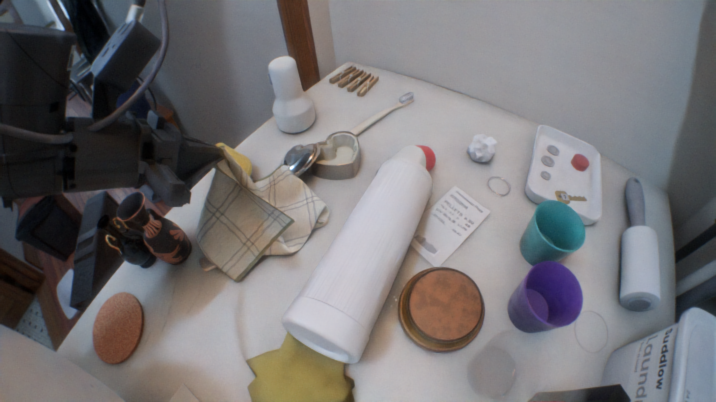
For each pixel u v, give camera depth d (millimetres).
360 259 228
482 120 459
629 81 299
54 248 1332
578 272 297
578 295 230
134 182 181
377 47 533
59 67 98
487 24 379
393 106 477
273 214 308
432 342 248
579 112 391
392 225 257
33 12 2301
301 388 224
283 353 242
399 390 246
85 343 263
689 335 137
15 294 1107
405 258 325
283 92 396
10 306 1073
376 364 261
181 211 380
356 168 391
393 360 263
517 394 231
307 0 455
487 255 320
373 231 248
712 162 266
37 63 82
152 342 272
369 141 436
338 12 508
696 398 109
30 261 1289
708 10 154
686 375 121
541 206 292
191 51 915
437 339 241
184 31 833
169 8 765
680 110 265
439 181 385
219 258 308
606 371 223
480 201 364
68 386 102
